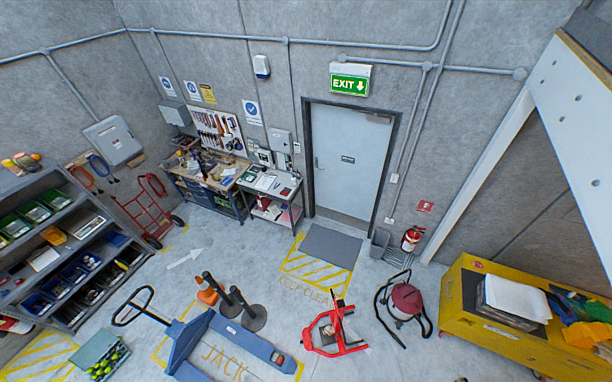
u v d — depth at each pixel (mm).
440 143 2102
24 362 2662
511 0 1357
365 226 3562
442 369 2420
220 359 2582
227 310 2906
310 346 2545
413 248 3014
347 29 1819
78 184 2460
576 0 1258
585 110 930
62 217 2766
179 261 3455
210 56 2564
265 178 3280
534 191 2026
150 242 3466
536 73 1439
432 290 2976
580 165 871
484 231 2541
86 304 2987
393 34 1712
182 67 2859
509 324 1904
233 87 2719
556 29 1355
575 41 1169
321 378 2421
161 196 3777
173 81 3102
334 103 2287
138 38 2854
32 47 2209
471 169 2139
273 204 3860
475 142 1967
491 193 2211
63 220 2783
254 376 2462
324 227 3731
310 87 2290
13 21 2071
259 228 3797
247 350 2568
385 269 3202
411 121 2057
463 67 1645
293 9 1890
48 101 2401
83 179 2852
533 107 1548
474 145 1987
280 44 2131
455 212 2392
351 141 2627
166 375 2508
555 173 1861
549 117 1161
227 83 2718
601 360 1731
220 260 3431
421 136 2135
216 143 3498
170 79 3101
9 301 2223
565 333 1838
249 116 2917
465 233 2675
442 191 2432
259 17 2051
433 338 2614
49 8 2238
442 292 2644
